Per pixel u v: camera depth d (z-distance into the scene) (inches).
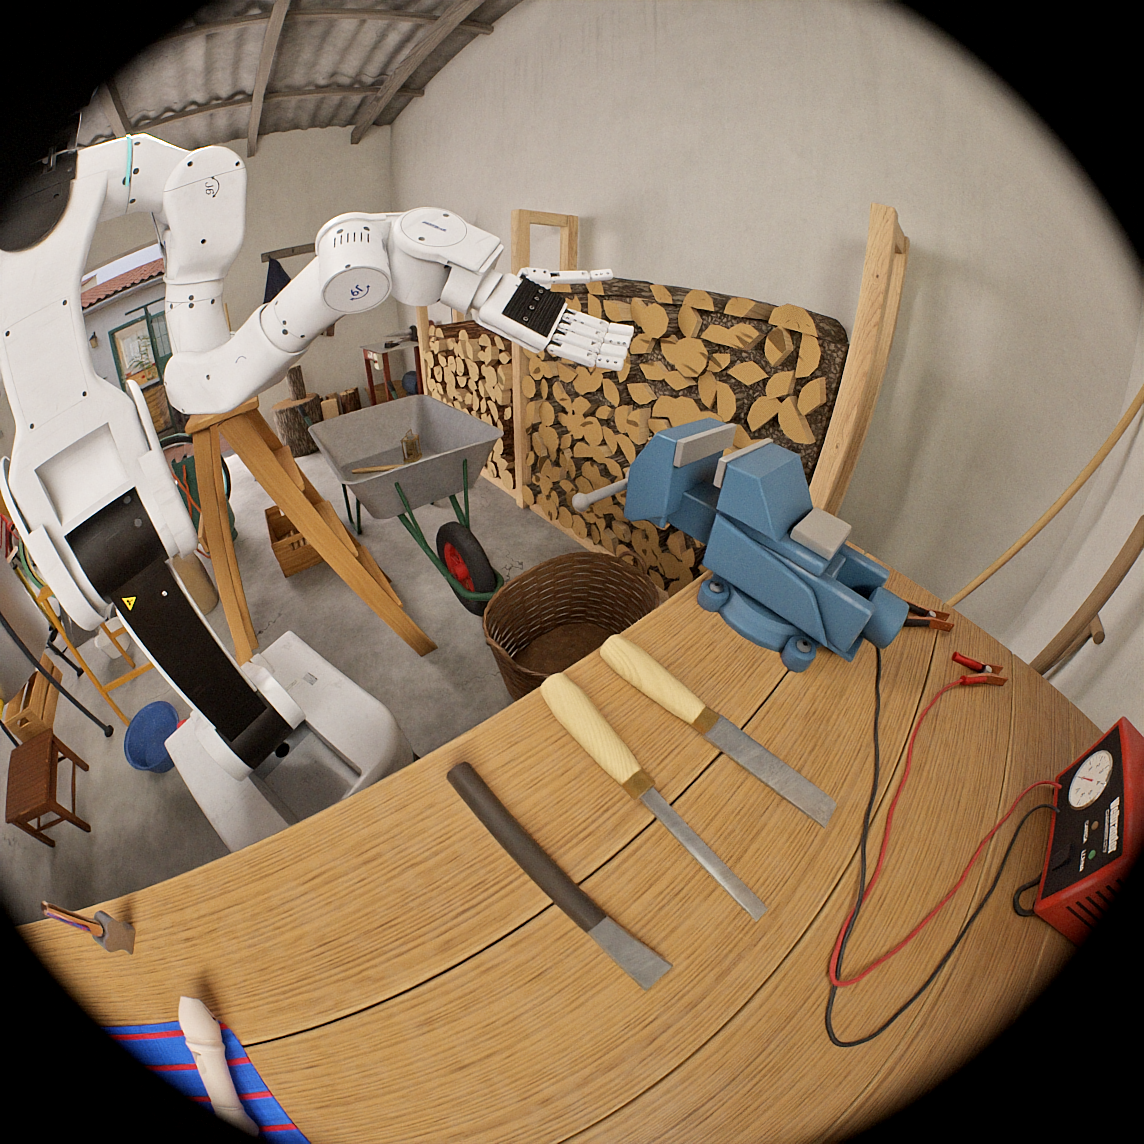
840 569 13.98
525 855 8.38
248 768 20.87
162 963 3.62
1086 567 16.03
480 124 60.41
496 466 90.05
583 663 14.13
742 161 33.66
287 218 87.15
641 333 47.87
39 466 7.36
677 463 15.49
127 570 12.89
